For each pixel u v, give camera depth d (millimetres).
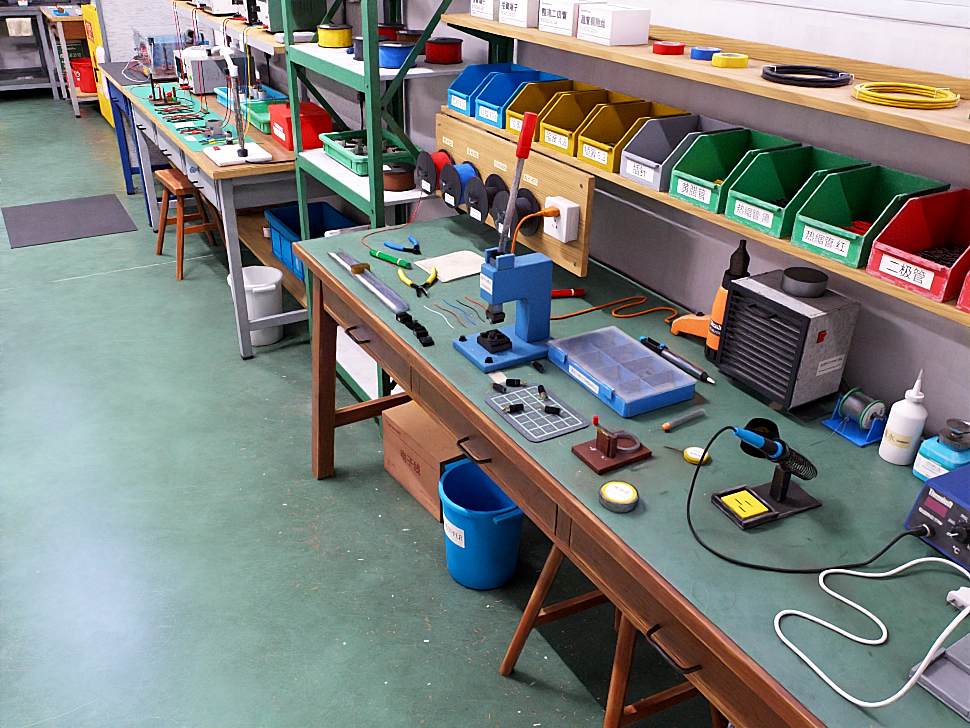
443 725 1869
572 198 1886
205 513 2505
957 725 973
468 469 2289
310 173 2889
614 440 1400
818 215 1417
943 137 1145
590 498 1339
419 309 1961
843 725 971
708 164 1661
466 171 2206
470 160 2247
